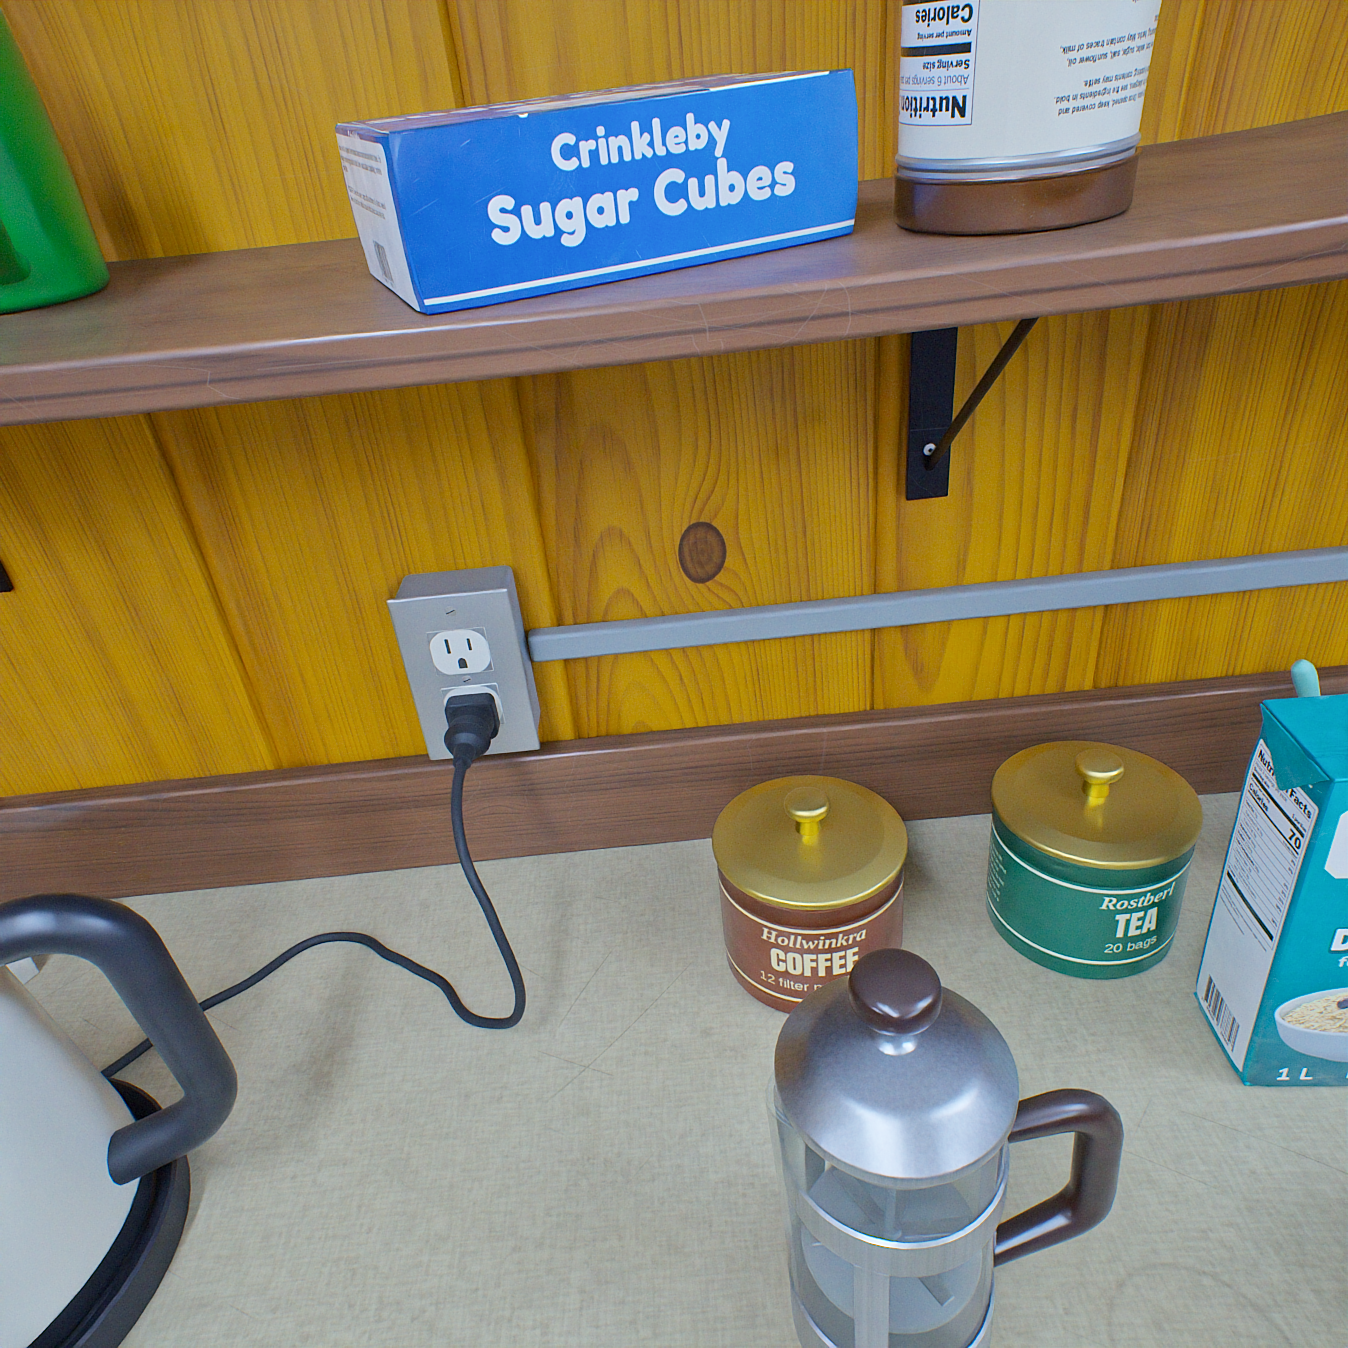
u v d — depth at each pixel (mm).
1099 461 592
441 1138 534
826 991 377
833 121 365
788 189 369
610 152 339
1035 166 345
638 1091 545
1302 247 329
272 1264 488
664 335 336
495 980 619
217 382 340
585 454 580
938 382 558
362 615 629
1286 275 333
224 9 468
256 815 682
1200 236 327
